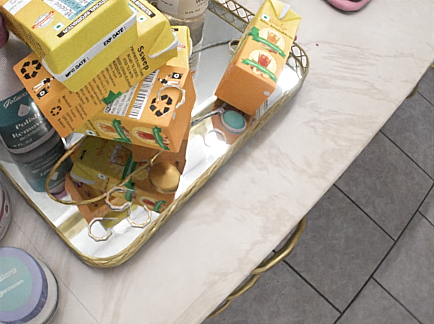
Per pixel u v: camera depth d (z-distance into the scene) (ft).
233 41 1.449
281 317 3.768
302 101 1.437
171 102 0.962
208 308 1.090
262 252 1.180
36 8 0.762
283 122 1.387
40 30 0.731
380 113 1.465
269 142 1.345
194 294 1.103
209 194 1.239
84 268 1.091
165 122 0.941
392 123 4.970
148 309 1.067
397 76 1.566
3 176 1.172
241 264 1.157
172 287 1.103
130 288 1.086
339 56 1.563
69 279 1.071
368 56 1.590
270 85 1.164
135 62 0.928
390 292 3.997
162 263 1.129
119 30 0.795
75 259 1.099
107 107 0.972
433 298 4.012
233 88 1.227
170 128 0.954
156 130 0.964
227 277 1.135
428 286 4.068
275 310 3.792
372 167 4.637
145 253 1.135
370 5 1.747
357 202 4.412
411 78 1.575
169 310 1.074
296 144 1.355
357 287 3.984
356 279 4.021
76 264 1.093
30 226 1.119
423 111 5.148
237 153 1.312
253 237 1.197
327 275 4.007
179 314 1.073
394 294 3.990
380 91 1.514
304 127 1.389
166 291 1.096
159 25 0.896
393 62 1.599
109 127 1.017
